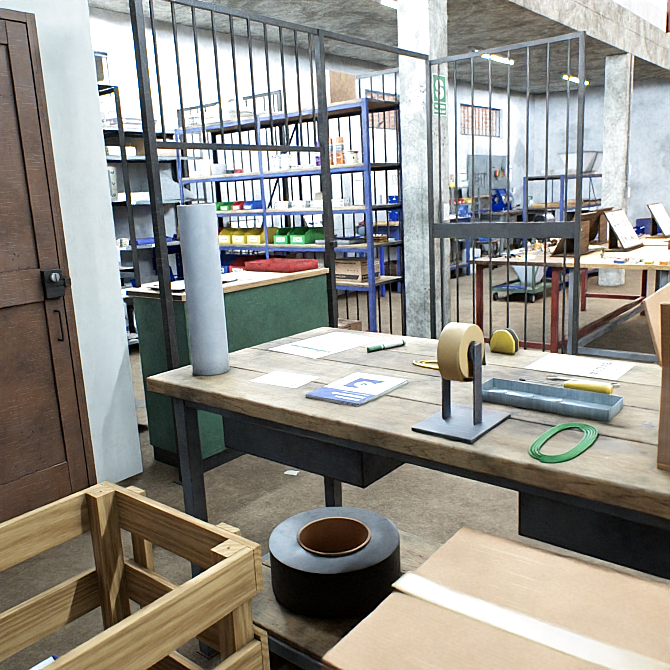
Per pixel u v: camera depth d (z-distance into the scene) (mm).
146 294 3199
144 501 1382
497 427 1283
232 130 5999
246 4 5871
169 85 6397
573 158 8688
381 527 1960
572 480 1067
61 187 2856
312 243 5221
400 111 4670
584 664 783
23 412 2831
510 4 5373
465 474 1255
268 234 5526
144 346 3321
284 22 3394
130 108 5636
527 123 4049
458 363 1233
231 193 7132
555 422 1294
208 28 6627
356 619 1771
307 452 1688
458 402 1444
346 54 8216
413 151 4664
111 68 5938
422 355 1875
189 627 1074
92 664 939
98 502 1416
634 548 1196
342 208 4827
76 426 3016
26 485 2859
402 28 4535
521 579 957
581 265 4421
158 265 2953
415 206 4740
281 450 1749
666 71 9226
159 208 2899
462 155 10922
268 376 1728
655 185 11845
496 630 851
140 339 3332
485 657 803
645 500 999
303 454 1699
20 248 2756
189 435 1810
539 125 12943
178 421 1814
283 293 3560
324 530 2023
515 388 1497
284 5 5962
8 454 2797
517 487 1190
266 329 3485
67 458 2996
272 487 3065
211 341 1751
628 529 1196
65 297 2917
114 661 967
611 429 1243
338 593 1750
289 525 2000
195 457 1833
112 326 3112
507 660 796
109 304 3089
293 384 1643
